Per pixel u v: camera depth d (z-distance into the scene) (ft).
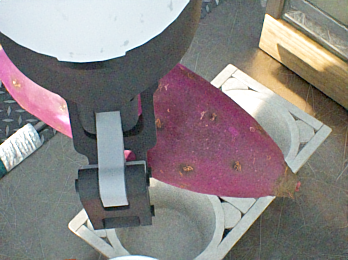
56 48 0.810
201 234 2.269
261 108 2.398
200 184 1.297
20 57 0.891
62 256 2.242
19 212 2.310
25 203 2.327
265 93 2.390
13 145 2.544
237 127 1.283
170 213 2.318
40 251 2.248
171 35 0.874
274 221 2.330
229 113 1.288
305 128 2.332
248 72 2.621
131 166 1.002
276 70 2.630
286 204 2.362
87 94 0.942
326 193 2.389
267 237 2.302
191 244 2.268
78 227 2.126
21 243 2.258
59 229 2.286
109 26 0.766
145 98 1.092
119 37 0.796
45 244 2.260
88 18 0.743
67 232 2.282
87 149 1.137
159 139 1.269
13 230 2.279
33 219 2.300
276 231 2.313
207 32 2.705
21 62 0.912
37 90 1.337
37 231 2.280
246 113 1.318
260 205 2.184
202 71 2.615
